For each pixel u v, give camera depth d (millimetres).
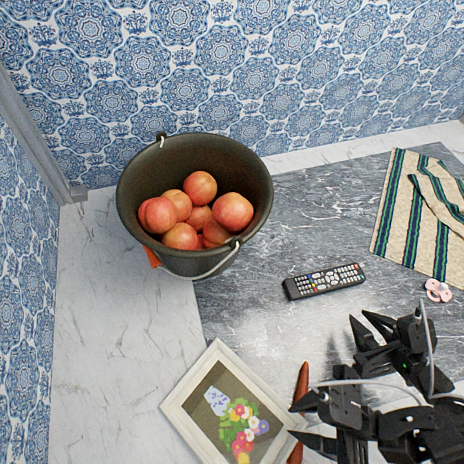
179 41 682
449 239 834
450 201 894
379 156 1025
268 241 847
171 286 780
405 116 1049
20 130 720
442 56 887
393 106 998
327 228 867
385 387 640
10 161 674
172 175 817
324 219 885
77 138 813
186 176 837
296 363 670
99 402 637
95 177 933
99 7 597
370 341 581
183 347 696
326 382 386
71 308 753
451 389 505
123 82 724
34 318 641
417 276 779
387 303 741
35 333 633
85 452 590
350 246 833
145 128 839
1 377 496
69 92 713
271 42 734
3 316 535
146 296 766
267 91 839
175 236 682
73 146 829
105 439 601
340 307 738
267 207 630
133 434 605
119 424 615
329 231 862
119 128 819
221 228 695
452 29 825
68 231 883
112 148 865
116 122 803
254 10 669
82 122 780
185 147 774
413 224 864
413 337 496
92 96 733
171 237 684
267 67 783
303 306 741
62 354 692
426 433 390
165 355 687
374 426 429
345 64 831
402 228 857
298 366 666
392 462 411
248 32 703
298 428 574
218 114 860
